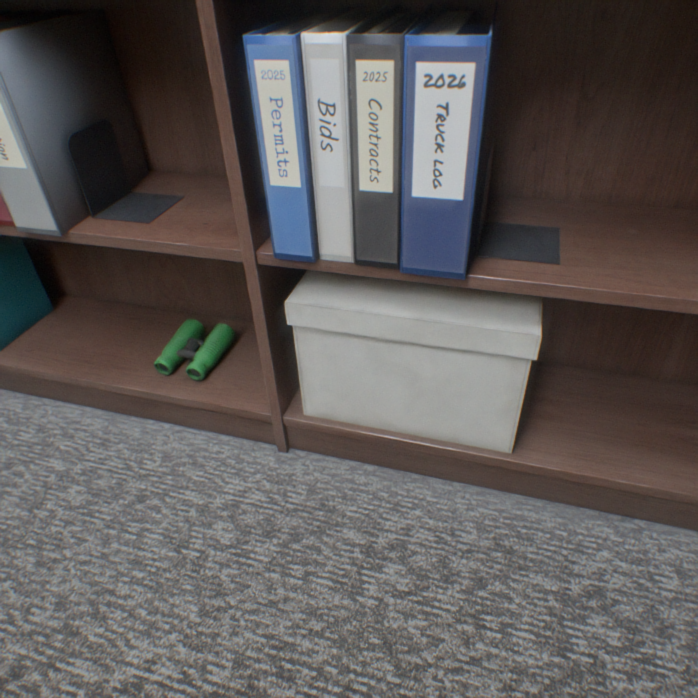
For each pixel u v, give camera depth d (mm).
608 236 830
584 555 912
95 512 1021
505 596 862
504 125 898
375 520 982
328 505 1012
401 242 740
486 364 861
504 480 1000
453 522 972
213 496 1039
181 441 1156
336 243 786
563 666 778
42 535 986
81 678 792
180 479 1075
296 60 638
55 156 880
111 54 981
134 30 980
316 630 832
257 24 741
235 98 714
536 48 820
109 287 1402
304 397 1031
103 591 896
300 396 1104
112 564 934
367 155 688
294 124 685
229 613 859
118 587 901
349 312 869
